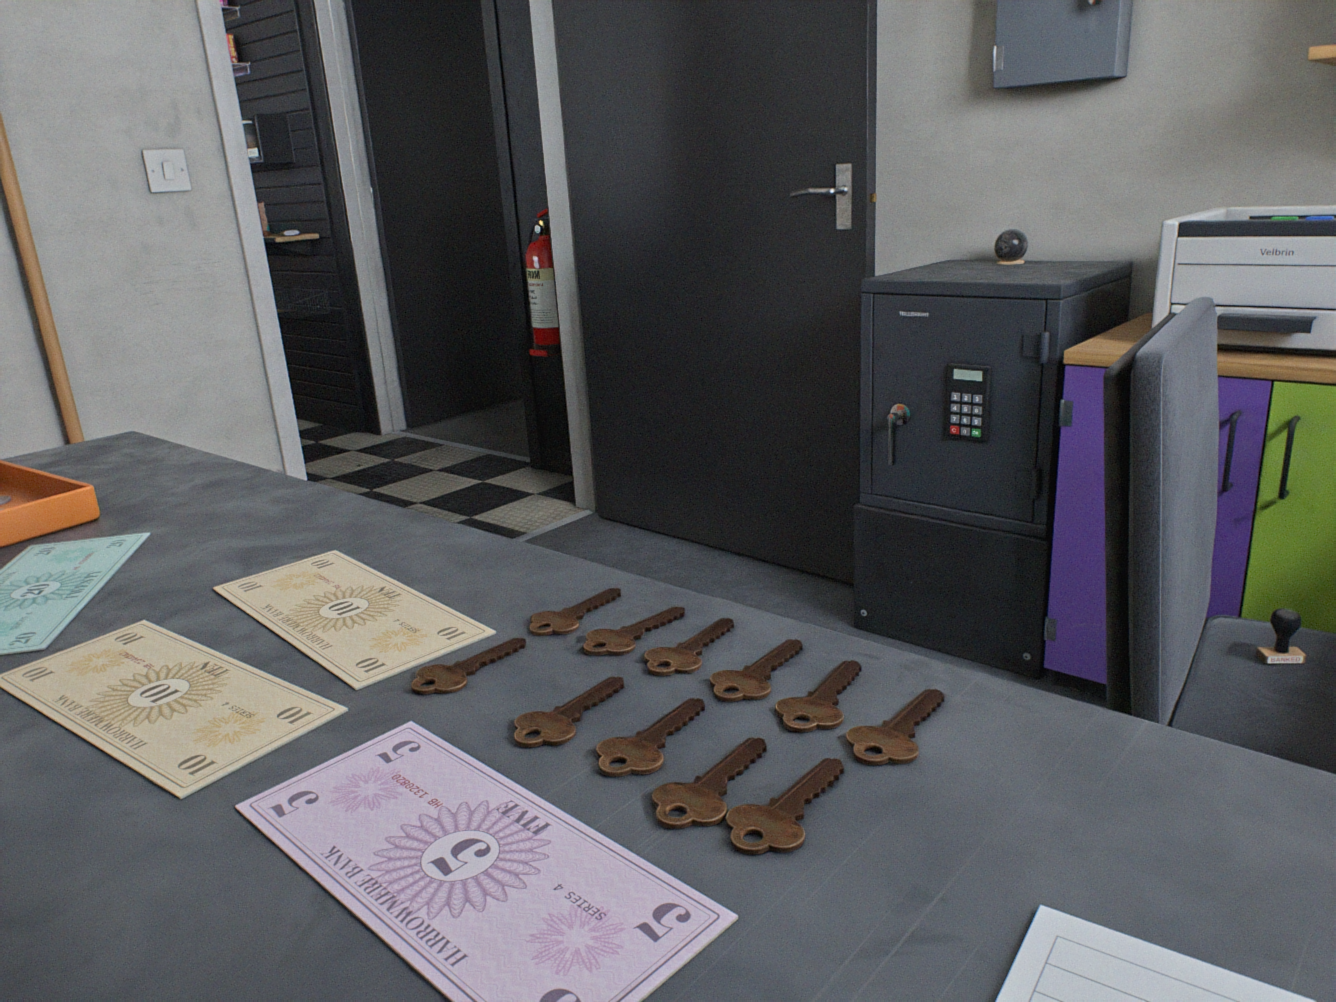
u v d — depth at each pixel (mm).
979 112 2317
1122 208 2175
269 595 485
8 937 269
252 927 267
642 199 2800
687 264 2753
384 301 4507
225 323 2269
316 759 344
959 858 277
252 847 300
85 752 358
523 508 3467
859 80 2256
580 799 313
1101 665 1964
